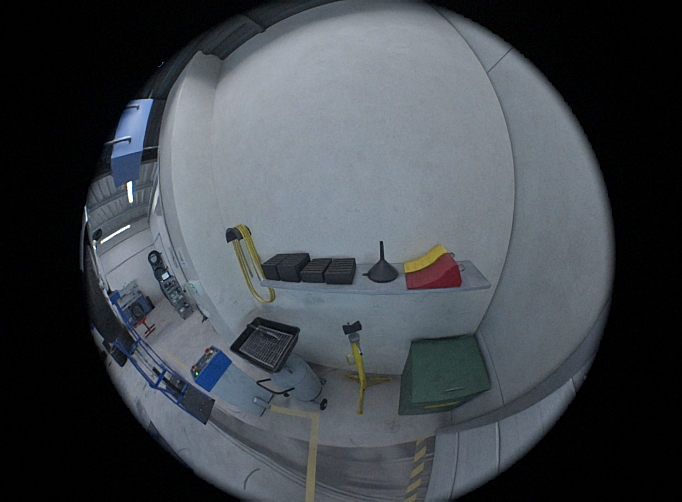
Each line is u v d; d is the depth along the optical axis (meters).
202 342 1.763
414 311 0.907
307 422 0.884
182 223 0.631
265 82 0.440
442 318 0.881
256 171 0.749
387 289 0.596
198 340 1.782
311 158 0.660
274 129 0.611
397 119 0.485
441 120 0.426
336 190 0.708
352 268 0.703
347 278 0.659
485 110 0.295
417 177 0.590
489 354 0.588
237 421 0.686
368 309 0.985
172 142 0.349
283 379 0.870
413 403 0.558
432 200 0.616
